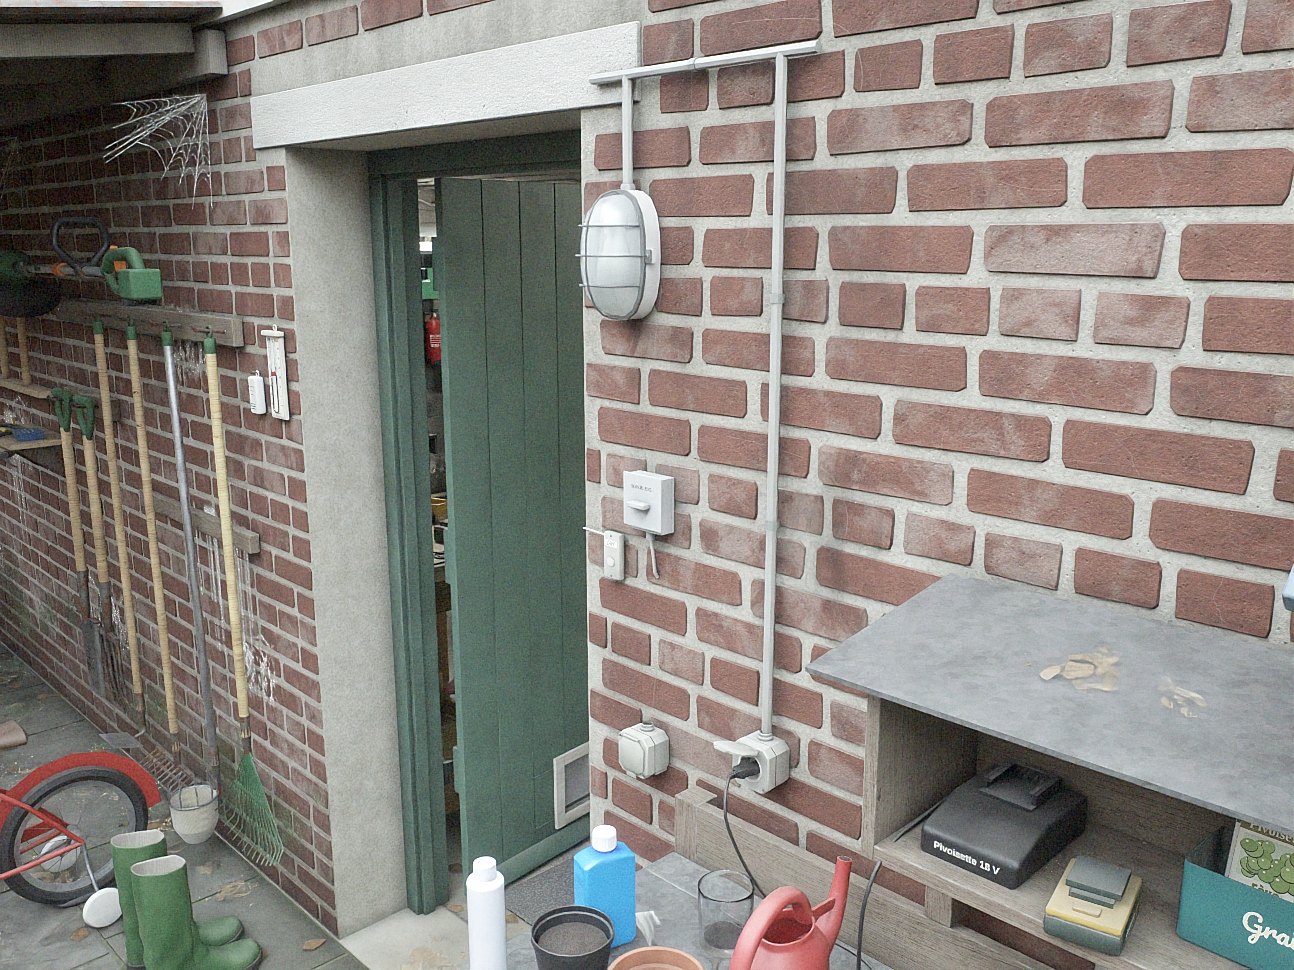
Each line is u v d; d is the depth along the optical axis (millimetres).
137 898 2588
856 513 1514
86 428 3552
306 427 2644
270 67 2493
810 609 1598
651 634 1858
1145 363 1208
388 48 2150
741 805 1761
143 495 3376
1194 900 1070
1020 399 1320
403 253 2679
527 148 2221
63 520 4120
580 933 1461
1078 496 1286
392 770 2971
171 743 3404
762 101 1522
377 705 2906
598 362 1851
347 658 2820
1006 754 1377
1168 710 1056
